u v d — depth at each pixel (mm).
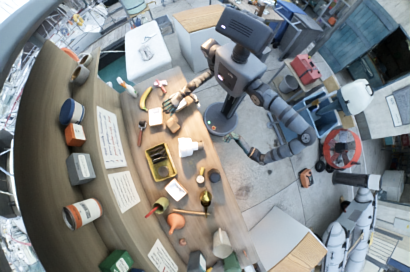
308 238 669
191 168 735
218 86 1751
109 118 613
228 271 448
